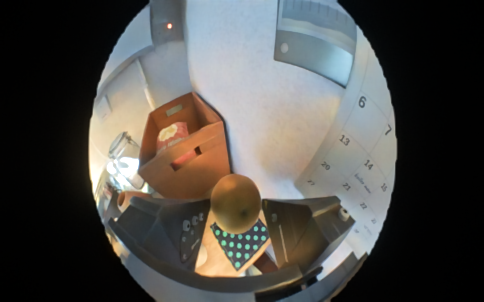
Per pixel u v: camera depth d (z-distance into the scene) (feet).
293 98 0.301
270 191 0.708
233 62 0.453
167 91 1.184
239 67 0.438
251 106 0.502
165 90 1.153
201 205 0.272
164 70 0.992
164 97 1.193
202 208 0.279
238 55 0.403
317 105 0.242
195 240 0.197
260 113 0.471
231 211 0.294
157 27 0.547
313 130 0.286
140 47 0.391
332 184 0.214
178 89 1.298
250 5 0.212
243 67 0.418
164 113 1.174
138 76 0.739
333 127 0.172
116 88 0.514
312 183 0.279
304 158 0.360
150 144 0.769
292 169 0.440
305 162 0.362
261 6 0.193
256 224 0.918
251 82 0.426
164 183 0.649
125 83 0.615
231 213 0.293
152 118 1.039
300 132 0.333
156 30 0.565
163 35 0.683
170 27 0.677
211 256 0.704
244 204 0.311
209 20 0.407
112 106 0.552
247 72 0.415
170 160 0.608
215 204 0.322
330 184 0.220
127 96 0.723
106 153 0.623
